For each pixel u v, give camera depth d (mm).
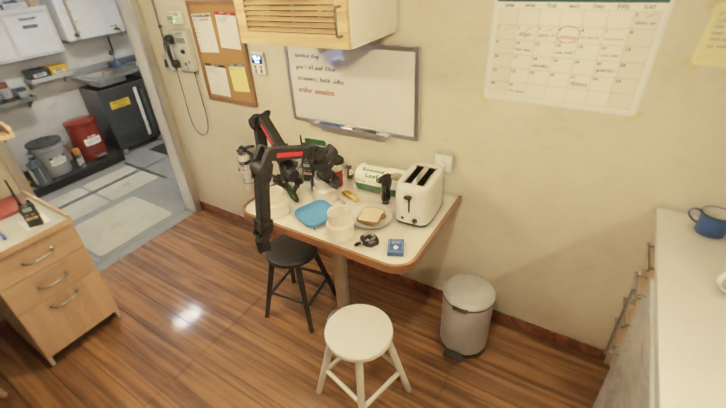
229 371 2052
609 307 1810
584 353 1996
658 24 1255
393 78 1841
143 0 2563
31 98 3818
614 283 1743
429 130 1883
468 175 1884
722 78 1235
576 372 1917
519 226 1865
